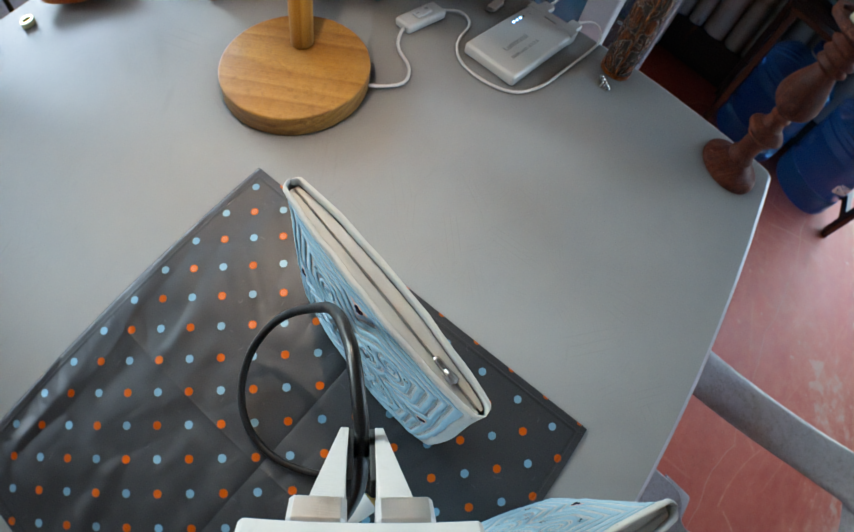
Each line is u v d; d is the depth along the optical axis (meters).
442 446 0.345
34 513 0.280
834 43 0.325
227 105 0.440
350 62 0.457
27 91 0.432
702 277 0.436
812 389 1.194
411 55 0.506
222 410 0.335
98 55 0.462
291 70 0.444
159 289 0.365
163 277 0.370
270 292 0.377
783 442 0.441
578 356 0.387
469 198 0.437
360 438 0.175
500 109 0.488
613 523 0.200
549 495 0.338
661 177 0.482
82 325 0.345
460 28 0.536
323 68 0.449
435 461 0.339
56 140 0.411
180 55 0.471
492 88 0.499
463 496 0.331
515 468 0.343
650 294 0.420
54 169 0.398
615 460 0.354
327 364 0.359
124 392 0.328
